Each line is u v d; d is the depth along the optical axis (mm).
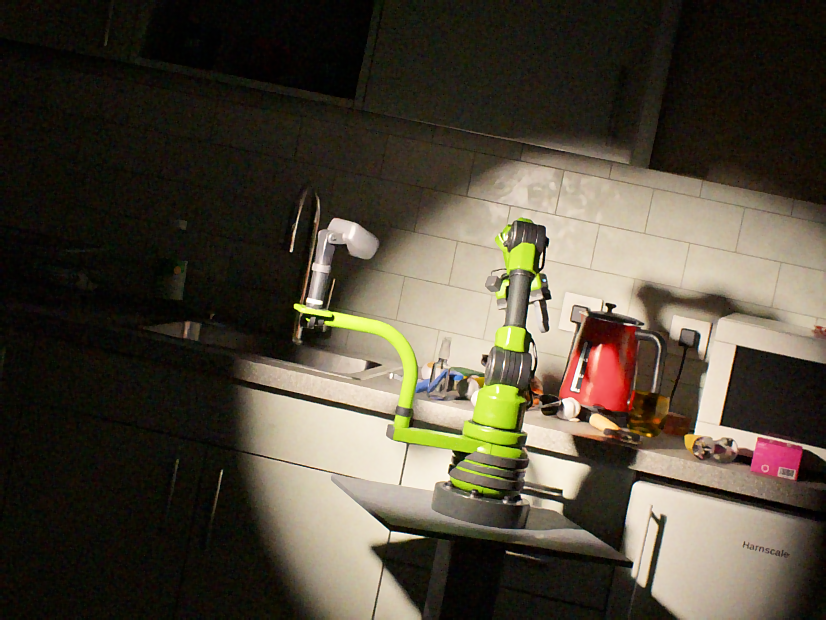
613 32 5012
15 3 5290
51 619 5051
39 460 5045
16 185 5648
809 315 5266
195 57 5299
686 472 4718
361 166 5470
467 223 5422
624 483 4785
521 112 5059
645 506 4737
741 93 5289
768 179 5282
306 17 5460
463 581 4478
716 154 5305
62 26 5269
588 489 4801
